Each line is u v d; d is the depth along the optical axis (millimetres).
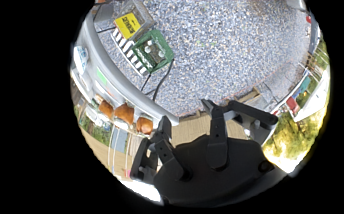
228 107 80
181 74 1051
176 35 723
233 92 1505
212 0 518
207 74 1111
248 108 61
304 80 660
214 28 732
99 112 107
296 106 603
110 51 570
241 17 644
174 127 1582
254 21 665
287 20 515
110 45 520
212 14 626
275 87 1873
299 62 1364
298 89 732
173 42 770
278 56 1072
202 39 803
